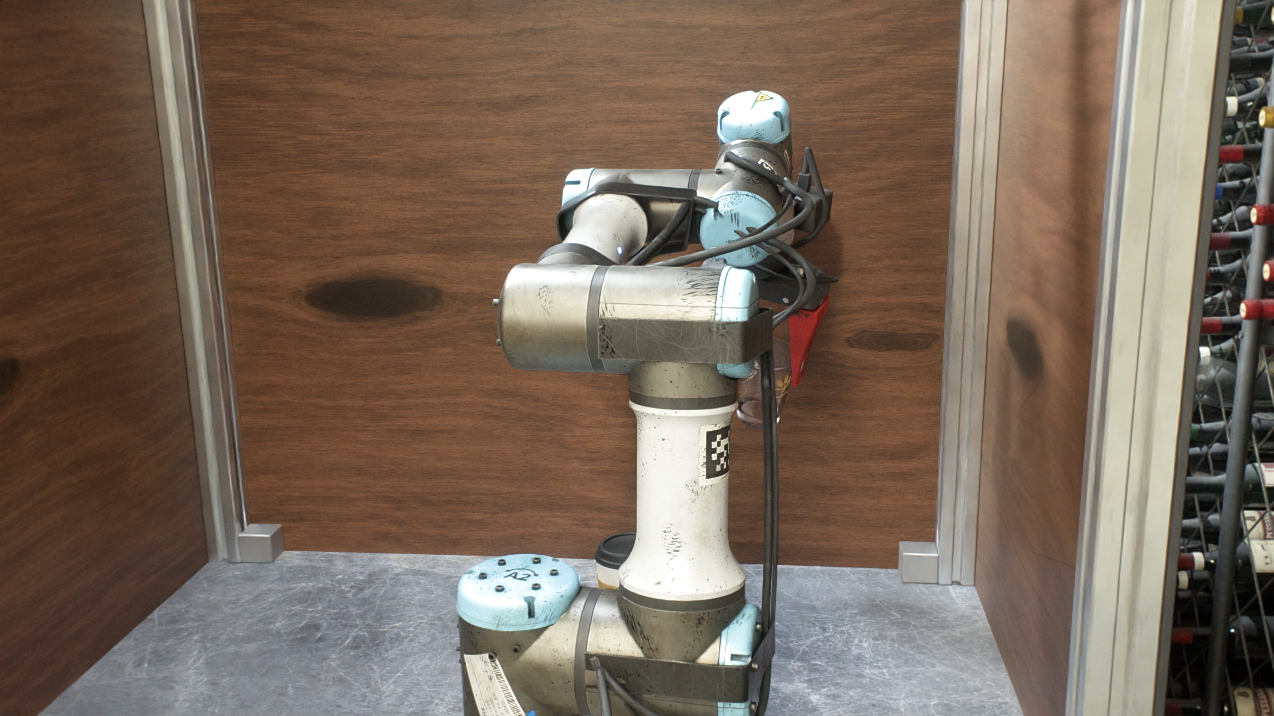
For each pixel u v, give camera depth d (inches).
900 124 49.33
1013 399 44.25
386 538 56.73
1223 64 24.50
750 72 49.51
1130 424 26.52
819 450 53.18
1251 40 77.16
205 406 54.68
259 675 45.96
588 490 54.94
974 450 50.77
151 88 50.94
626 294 30.92
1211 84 24.62
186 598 52.68
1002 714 42.30
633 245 37.90
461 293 53.31
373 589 53.11
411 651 47.51
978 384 50.05
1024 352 42.42
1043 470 39.35
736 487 54.07
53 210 44.15
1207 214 25.25
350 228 53.17
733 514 54.41
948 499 51.43
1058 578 37.25
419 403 54.85
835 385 52.37
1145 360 26.49
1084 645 28.24
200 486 55.44
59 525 44.71
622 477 54.59
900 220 50.29
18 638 42.45
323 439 55.85
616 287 31.09
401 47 50.93
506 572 34.26
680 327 30.43
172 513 53.00
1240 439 75.19
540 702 33.08
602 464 54.55
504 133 51.32
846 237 50.73
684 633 31.47
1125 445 26.65
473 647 33.12
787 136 40.30
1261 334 73.86
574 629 32.60
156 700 44.39
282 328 54.71
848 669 45.48
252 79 52.02
